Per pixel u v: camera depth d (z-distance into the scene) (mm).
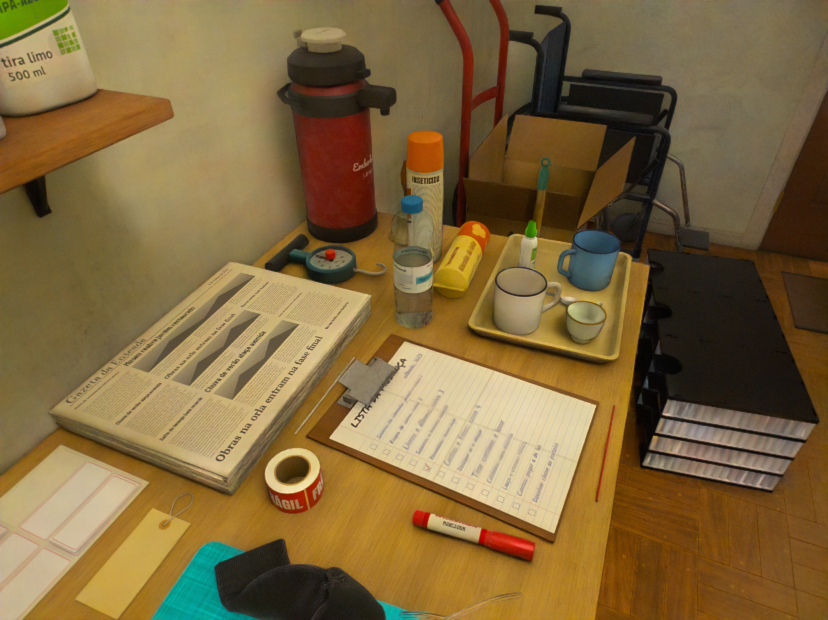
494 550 596
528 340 830
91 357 802
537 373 810
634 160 1838
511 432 717
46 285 712
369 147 1036
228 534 613
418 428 723
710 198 2411
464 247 974
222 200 982
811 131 2126
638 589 1290
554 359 833
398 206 1742
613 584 1299
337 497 649
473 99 1525
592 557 589
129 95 569
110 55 719
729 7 2006
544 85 2061
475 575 575
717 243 2500
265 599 526
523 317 844
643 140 1791
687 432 1439
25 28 488
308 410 756
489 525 619
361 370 797
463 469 672
